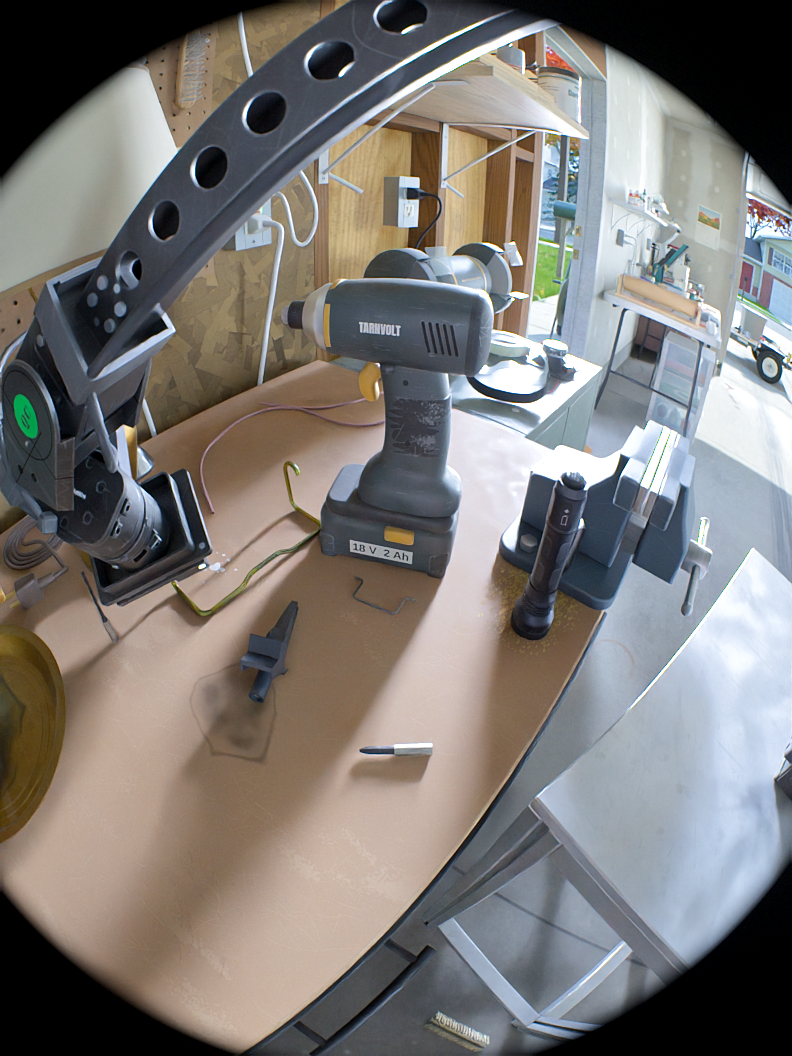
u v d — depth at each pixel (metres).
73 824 0.231
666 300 2.013
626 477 0.340
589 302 2.216
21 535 0.452
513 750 0.306
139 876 0.216
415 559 0.425
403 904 0.224
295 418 0.655
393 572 0.437
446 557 0.418
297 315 0.341
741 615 0.377
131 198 0.221
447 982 0.680
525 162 1.210
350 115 0.073
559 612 0.403
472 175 1.126
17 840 0.203
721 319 3.490
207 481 0.539
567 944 0.720
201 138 0.106
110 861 0.218
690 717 0.300
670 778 0.264
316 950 0.197
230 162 0.111
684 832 0.228
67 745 0.278
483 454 0.595
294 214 0.691
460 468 0.568
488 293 0.920
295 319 0.343
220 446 0.598
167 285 0.113
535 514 0.455
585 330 2.321
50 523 0.219
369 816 0.271
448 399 0.357
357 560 0.448
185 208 0.124
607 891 0.217
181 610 0.393
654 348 3.649
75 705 0.306
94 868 0.210
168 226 0.157
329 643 0.376
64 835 0.221
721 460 2.403
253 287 0.708
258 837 0.253
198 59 0.335
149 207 0.125
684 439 0.401
